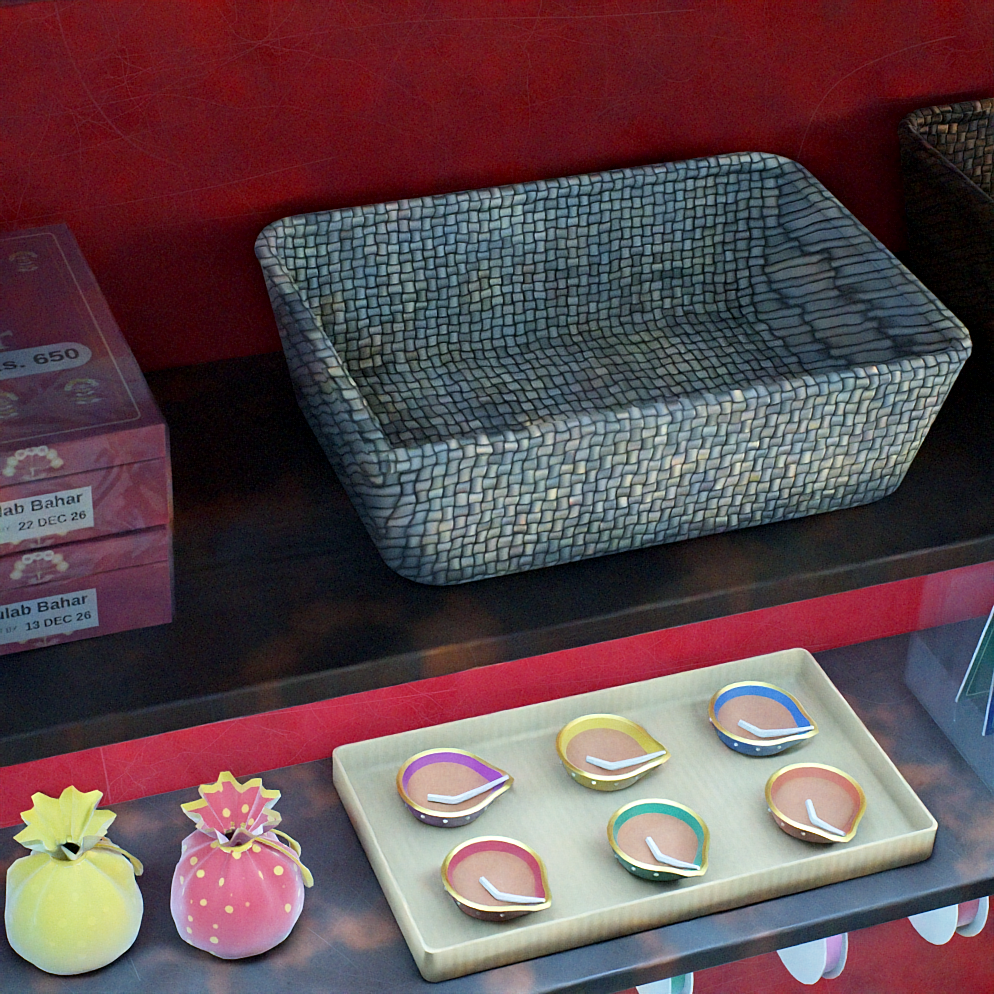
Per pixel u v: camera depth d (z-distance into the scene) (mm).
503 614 1199
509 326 1395
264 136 1316
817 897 1514
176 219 1326
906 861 1536
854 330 1338
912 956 1986
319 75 1306
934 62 1451
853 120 1455
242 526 1254
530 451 1157
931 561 1265
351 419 1162
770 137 1440
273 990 1432
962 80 1467
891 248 1526
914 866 1540
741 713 1643
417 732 1589
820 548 1256
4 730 1113
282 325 1296
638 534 1234
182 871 1440
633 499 1212
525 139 1378
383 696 1596
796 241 1394
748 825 1561
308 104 1314
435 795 1560
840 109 1447
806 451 1232
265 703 1154
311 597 1205
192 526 1252
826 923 1500
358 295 1352
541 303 1397
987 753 1635
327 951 1460
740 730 1632
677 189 1397
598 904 1496
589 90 1374
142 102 1277
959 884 1529
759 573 1236
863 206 1497
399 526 1181
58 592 1147
